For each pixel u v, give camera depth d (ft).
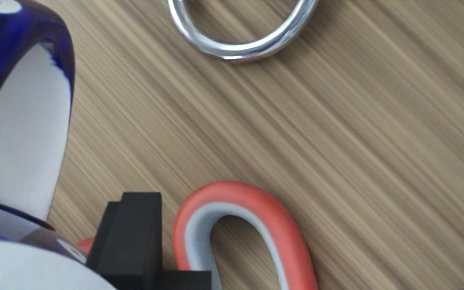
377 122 0.887
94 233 0.983
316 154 0.905
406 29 0.881
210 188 0.901
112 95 0.984
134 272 0.399
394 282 0.873
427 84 0.872
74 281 0.275
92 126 0.990
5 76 0.503
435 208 0.864
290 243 0.872
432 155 0.867
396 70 0.883
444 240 0.859
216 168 0.940
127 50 0.981
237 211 0.888
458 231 0.855
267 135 0.923
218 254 0.934
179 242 0.907
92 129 0.990
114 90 0.984
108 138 0.983
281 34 0.901
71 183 0.996
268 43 0.905
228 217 0.933
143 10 0.977
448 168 0.861
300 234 0.887
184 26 0.936
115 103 0.982
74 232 0.991
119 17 0.986
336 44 0.904
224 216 0.934
